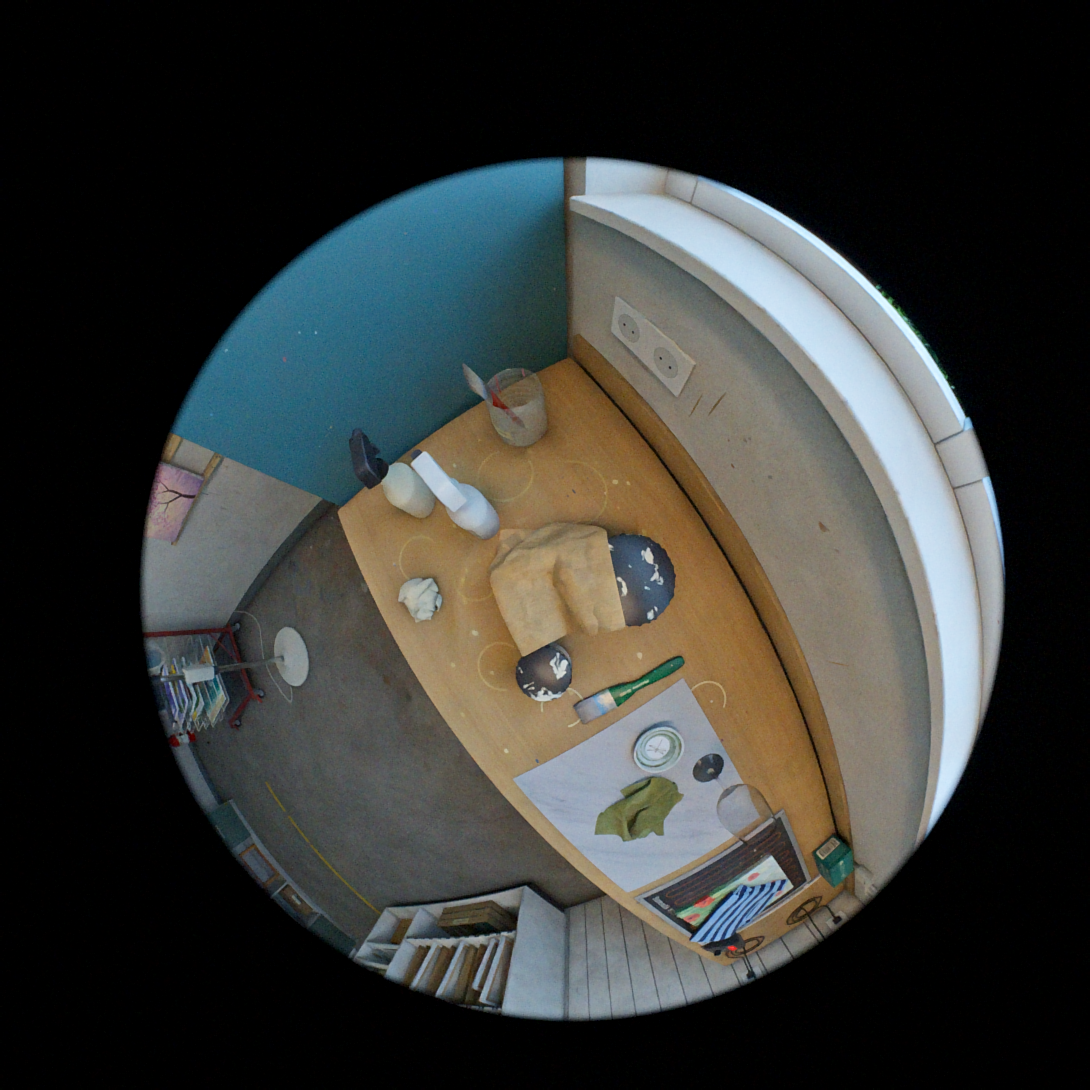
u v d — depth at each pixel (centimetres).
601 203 17.1
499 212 18.1
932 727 17.0
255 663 111.0
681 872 53.1
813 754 54.1
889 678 27.1
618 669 55.0
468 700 54.9
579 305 42.6
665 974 60.1
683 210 17.2
